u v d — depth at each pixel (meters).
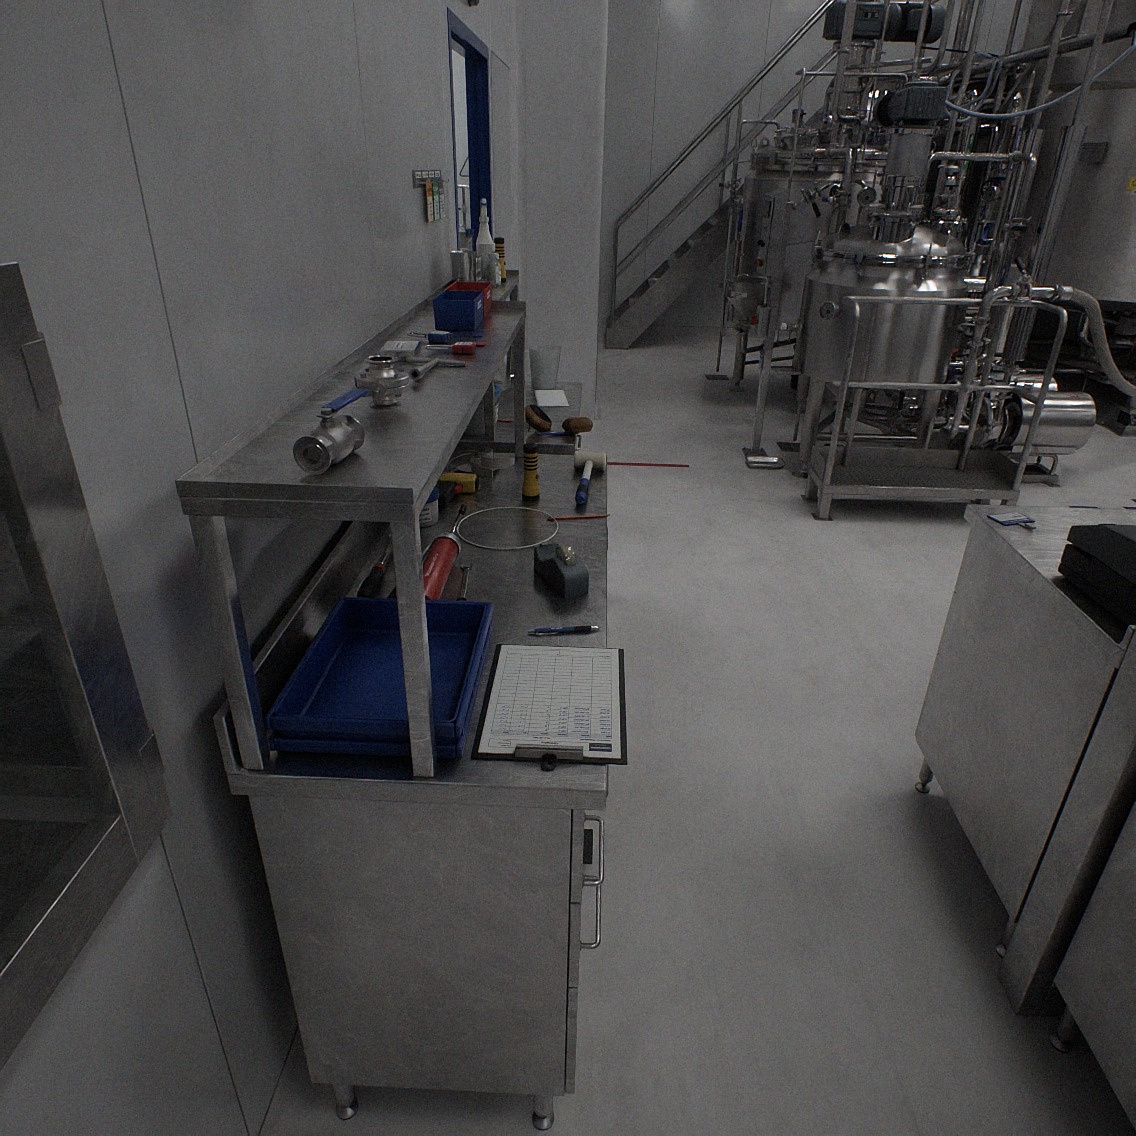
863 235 4.265
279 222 1.388
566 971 1.302
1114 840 1.532
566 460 2.344
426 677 1.049
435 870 1.208
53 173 0.818
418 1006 1.359
